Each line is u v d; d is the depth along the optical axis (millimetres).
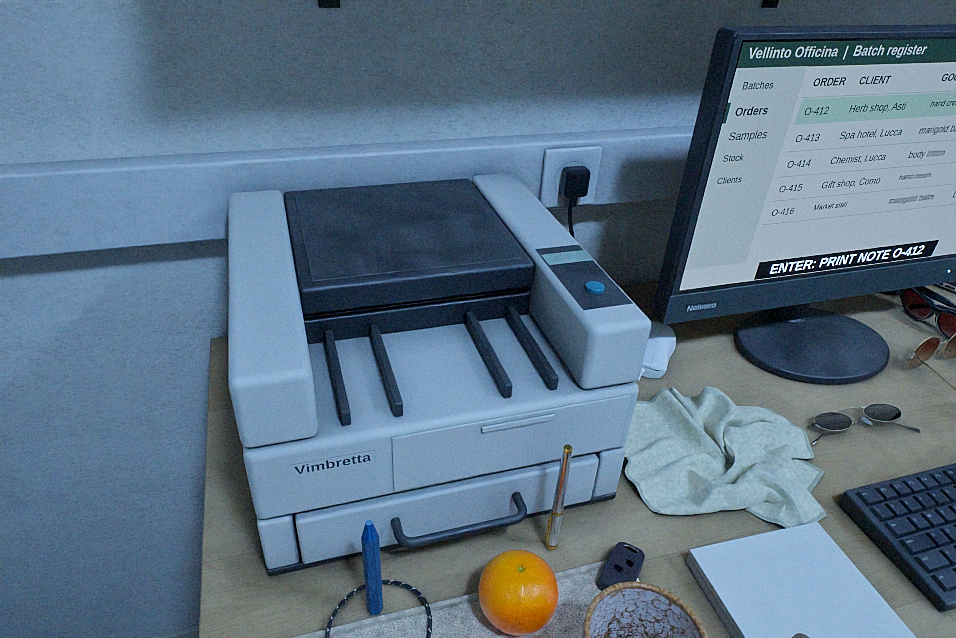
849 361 911
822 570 620
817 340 943
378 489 585
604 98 911
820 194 798
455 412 573
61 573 1094
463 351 648
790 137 736
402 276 630
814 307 1058
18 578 1072
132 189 754
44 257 805
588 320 576
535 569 554
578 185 890
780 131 728
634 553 630
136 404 958
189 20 713
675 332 980
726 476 721
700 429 776
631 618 523
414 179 850
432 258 660
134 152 770
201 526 1129
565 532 668
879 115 757
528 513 664
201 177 769
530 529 669
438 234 705
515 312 682
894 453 786
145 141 767
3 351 855
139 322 889
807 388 882
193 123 772
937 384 903
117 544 1095
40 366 882
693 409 799
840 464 766
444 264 651
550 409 593
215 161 768
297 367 501
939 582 618
